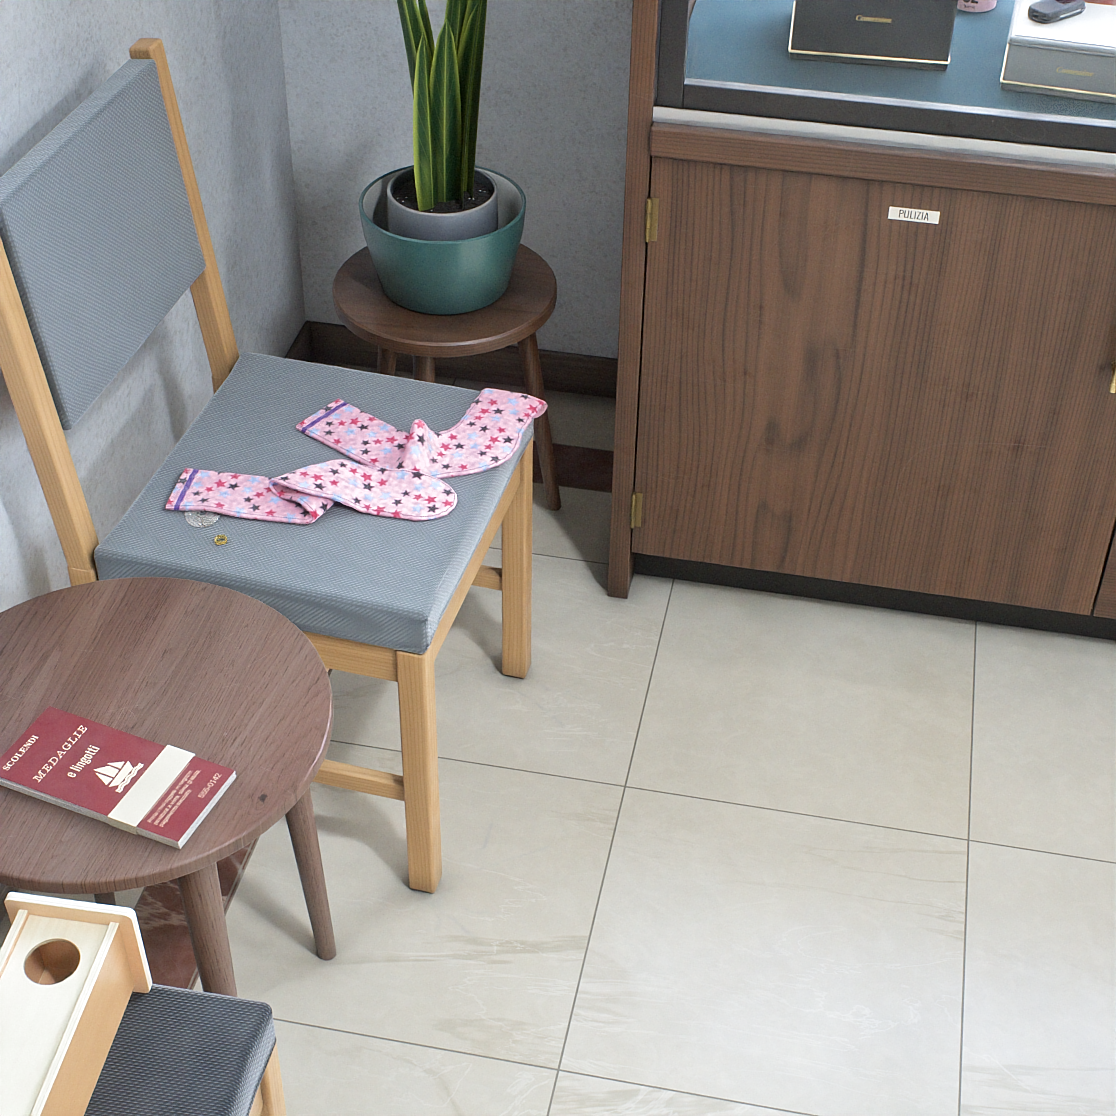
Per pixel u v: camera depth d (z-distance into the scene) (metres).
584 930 2.200
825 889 2.256
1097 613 2.521
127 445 2.409
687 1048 2.072
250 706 1.777
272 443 2.184
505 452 2.172
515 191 2.468
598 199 2.858
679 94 2.174
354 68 2.799
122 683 1.799
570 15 2.677
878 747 2.448
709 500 2.531
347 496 2.082
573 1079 2.038
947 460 2.412
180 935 2.184
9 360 1.877
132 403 2.406
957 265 2.231
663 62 2.153
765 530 2.544
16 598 2.139
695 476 2.510
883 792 2.385
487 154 2.847
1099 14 2.275
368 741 2.441
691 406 2.438
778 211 2.233
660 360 2.402
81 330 1.971
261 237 2.827
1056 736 2.470
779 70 2.299
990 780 2.405
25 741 1.719
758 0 2.470
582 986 2.136
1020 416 2.348
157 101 2.085
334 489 2.083
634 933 2.198
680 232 2.277
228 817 1.664
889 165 2.153
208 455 2.164
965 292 2.252
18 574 2.135
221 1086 1.493
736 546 2.572
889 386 2.358
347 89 2.824
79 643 1.843
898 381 2.351
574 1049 2.069
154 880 1.620
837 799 2.374
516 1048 2.068
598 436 2.991
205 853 1.631
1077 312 2.239
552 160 2.831
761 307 2.322
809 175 2.195
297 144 2.902
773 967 2.162
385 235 2.366
